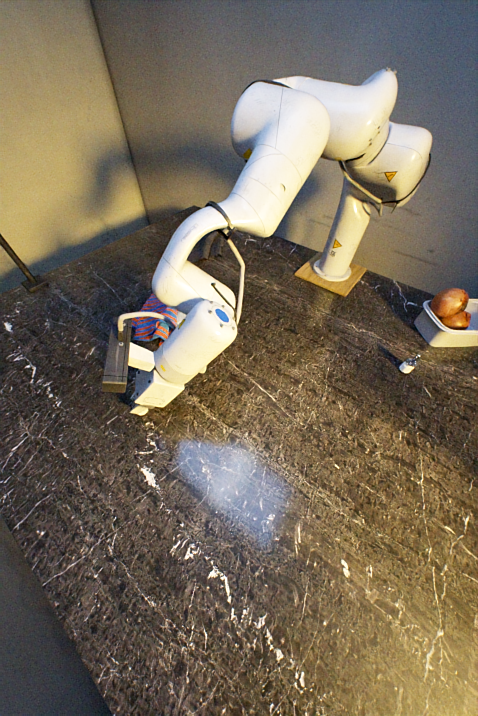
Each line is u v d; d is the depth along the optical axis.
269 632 0.324
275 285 0.780
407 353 0.615
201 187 1.243
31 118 1.053
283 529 0.392
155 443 0.474
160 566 0.364
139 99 1.153
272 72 0.779
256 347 0.623
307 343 0.633
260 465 0.451
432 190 0.714
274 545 0.380
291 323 0.677
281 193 0.320
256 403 0.527
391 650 0.316
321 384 0.558
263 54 0.766
